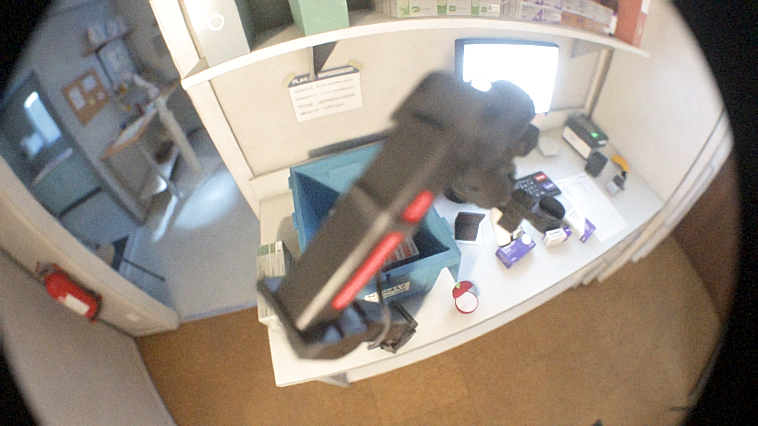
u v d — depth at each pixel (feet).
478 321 1.927
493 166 0.794
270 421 3.881
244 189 2.924
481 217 2.332
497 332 4.481
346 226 0.672
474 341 4.460
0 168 1.211
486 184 0.862
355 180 0.695
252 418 3.913
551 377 3.690
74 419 1.517
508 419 3.420
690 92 1.327
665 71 1.609
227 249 6.487
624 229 2.168
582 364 3.651
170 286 5.920
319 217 2.765
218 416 3.908
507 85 0.720
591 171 2.712
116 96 6.013
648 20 1.449
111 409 2.433
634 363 3.223
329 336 0.757
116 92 6.441
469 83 0.569
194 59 1.697
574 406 3.195
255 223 6.932
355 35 1.319
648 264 4.469
